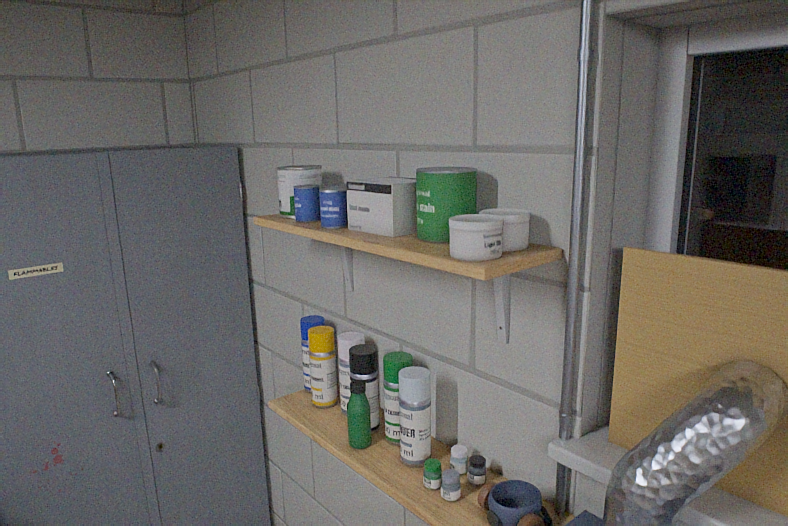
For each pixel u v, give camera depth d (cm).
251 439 199.9
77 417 160.9
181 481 185.2
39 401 153.8
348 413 125.0
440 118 112.2
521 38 94.9
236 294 186.8
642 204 99.9
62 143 181.4
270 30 155.8
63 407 158.1
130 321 165.9
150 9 191.4
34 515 157.6
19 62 170.0
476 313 114.0
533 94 95.0
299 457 187.7
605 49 85.0
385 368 124.2
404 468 118.8
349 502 166.8
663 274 86.2
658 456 75.4
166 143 202.6
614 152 91.5
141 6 189.4
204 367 183.8
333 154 142.7
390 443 127.8
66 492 162.3
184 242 172.7
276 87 158.2
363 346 131.7
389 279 133.7
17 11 167.4
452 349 121.1
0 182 139.7
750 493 81.5
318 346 140.8
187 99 204.6
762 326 76.7
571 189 92.7
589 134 88.5
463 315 116.8
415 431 116.6
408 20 114.4
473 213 102.2
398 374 122.9
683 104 93.7
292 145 157.3
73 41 178.3
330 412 143.1
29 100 173.5
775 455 78.0
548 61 91.8
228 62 178.2
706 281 81.4
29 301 148.3
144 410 173.3
